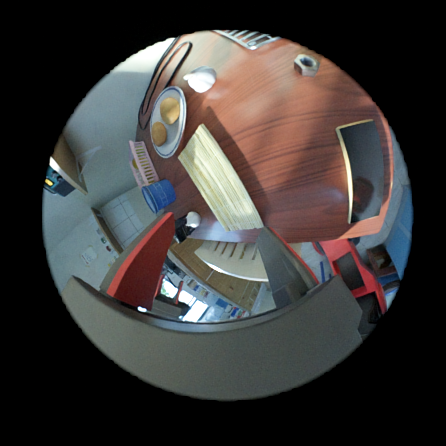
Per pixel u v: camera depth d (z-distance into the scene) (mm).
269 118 82
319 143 67
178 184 271
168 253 592
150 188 232
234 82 58
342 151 51
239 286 1236
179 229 319
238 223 217
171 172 256
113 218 579
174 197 311
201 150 155
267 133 97
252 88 58
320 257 843
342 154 53
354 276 102
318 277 1008
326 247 229
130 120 163
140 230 824
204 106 102
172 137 172
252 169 142
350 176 55
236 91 69
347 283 116
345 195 74
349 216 76
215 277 929
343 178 67
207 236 357
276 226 178
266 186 146
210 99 90
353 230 80
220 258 349
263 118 86
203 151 154
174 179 268
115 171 359
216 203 218
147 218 916
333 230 109
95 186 260
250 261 277
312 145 74
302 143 81
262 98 65
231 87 66
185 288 1098
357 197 57
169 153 187
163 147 194
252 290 1543
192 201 279
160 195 255
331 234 114
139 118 176
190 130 146
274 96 56
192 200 277
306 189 112
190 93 87
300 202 127
